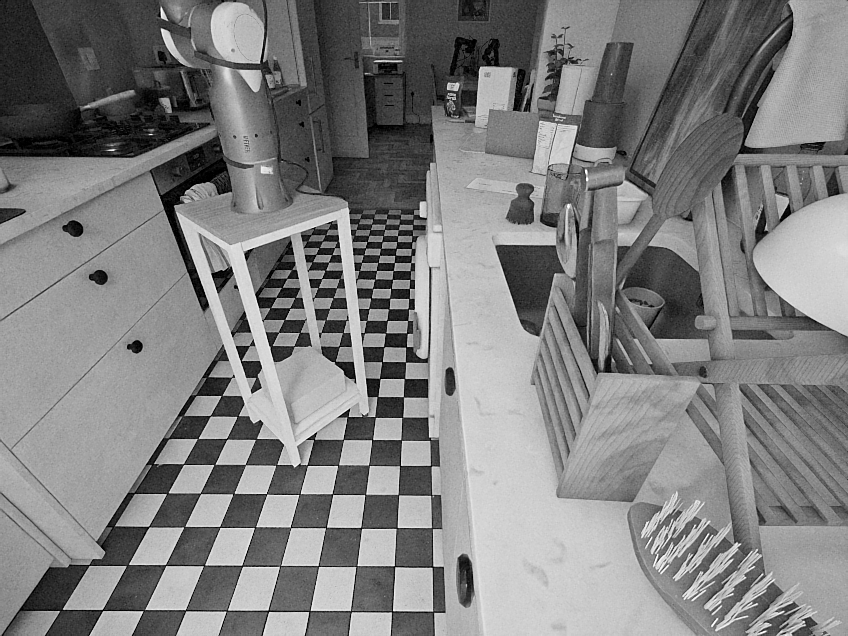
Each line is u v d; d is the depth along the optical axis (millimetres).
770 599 245
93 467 1118
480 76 1692
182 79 1994
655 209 339
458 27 5992
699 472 386
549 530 339
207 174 1691
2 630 956
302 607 1058
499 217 918
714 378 322
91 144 1430
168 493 1316
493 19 5936
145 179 1318
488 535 335
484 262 736
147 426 1337
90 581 1103
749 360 288
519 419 437
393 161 4740
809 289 274
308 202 1082
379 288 2383
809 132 523
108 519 1173
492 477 379
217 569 1130
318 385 1376
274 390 1166
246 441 1484
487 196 1036
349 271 1199
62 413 1019
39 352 957
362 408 1547
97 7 1873
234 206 1024
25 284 921
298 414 1352
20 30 1519
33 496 963
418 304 1266
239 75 856
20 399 912
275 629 1018
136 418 1285
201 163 1643
